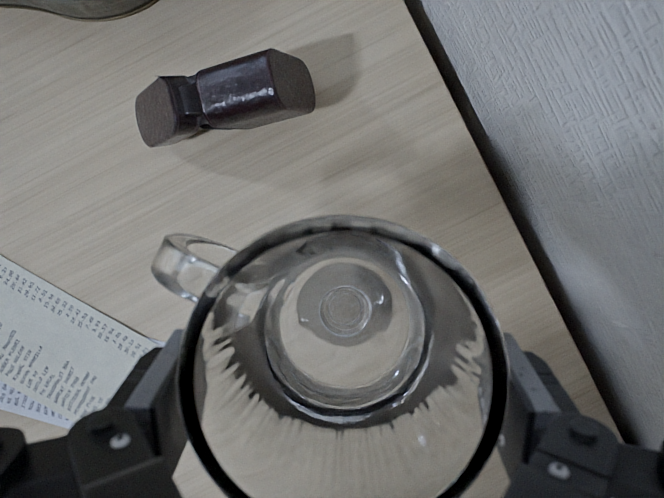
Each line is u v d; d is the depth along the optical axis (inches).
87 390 10.48
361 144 10.29
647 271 7.30
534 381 4.55
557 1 6.25
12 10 10.34
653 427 9.89
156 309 10.46
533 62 7.52
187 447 10.53
